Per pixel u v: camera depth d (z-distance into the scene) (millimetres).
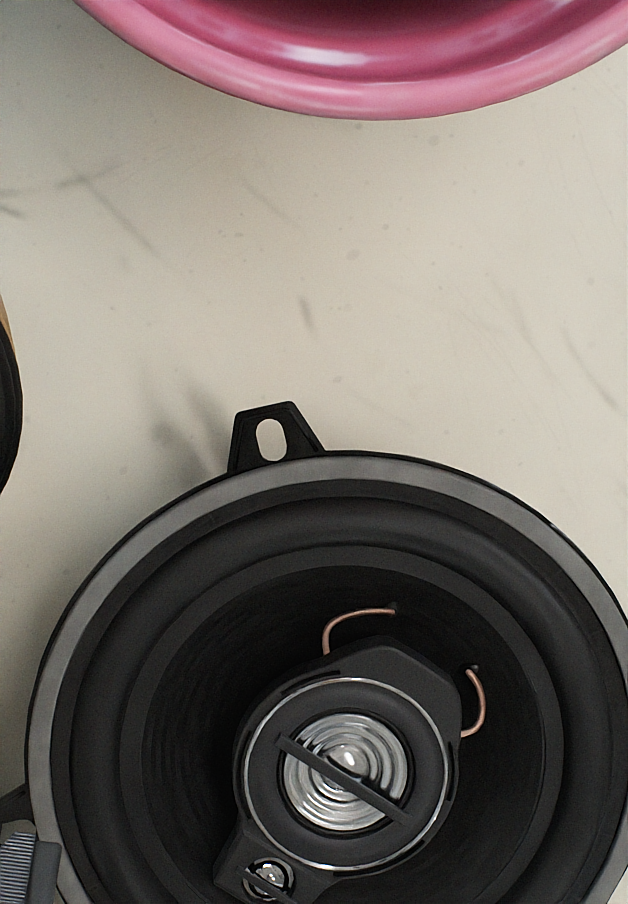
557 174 455
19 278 452
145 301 455
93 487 464
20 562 466
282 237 454
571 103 451
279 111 448
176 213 451
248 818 424
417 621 430
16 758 477
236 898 436
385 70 352
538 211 456
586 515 472
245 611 423
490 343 462
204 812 436
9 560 466
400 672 416
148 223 451
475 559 415
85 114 445
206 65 320
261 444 464
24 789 425
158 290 455
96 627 418
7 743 476
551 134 453
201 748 435
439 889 440
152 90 445
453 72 328
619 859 434
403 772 423
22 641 471
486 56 350
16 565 466
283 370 460
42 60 442
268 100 322
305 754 417
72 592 469
